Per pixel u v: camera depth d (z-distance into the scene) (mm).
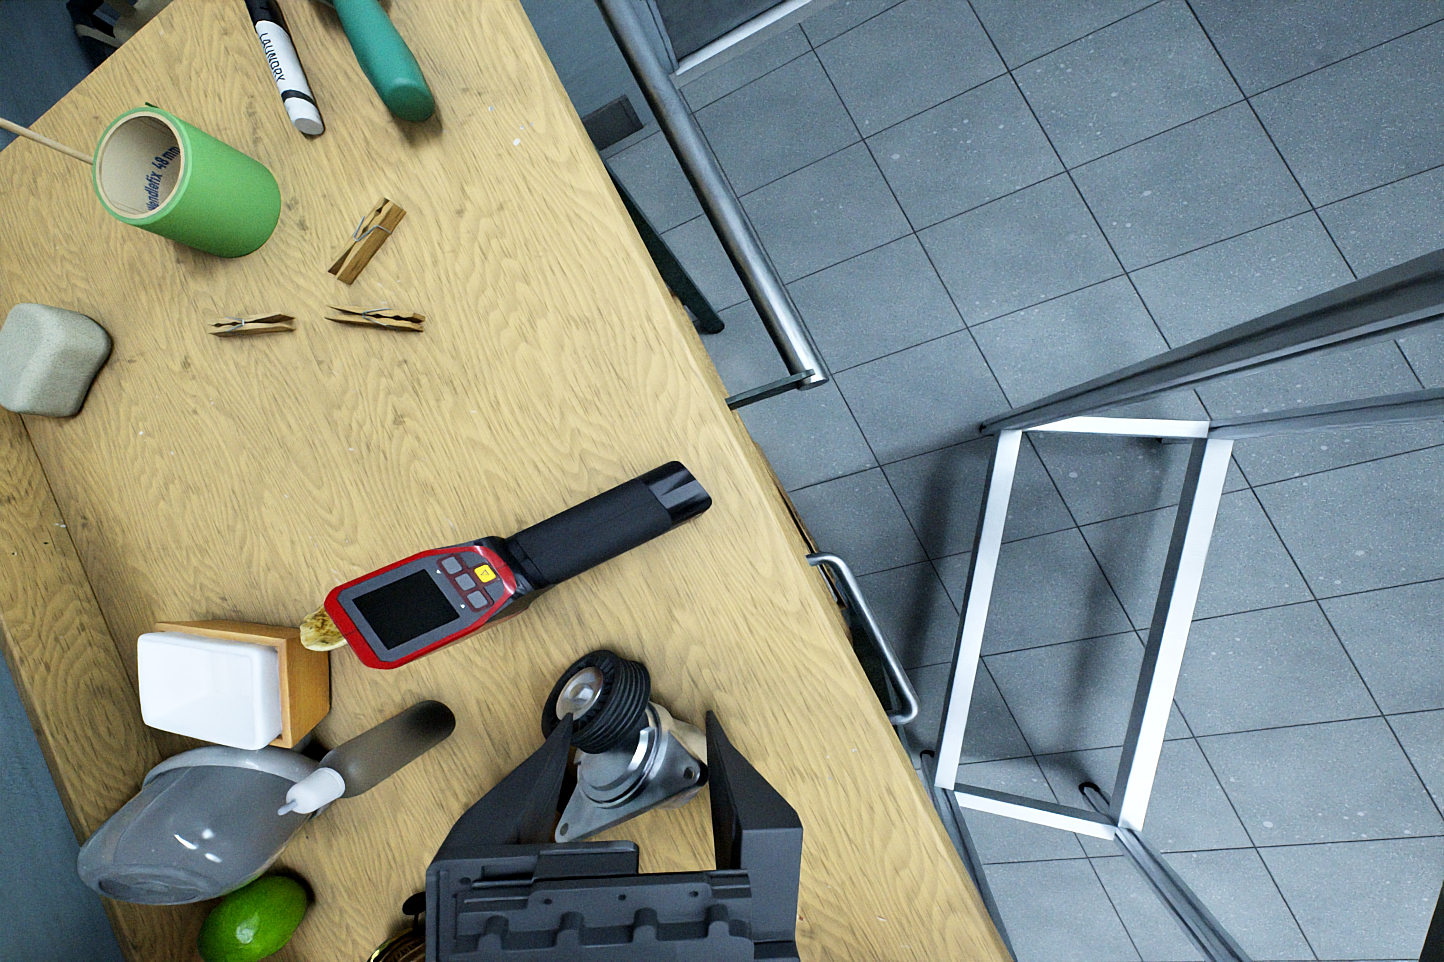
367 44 250
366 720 336
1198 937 681
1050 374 970
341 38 303
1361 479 857
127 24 647
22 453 405
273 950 327
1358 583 868
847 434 1079
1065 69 930
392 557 320
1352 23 821
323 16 305
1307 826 911
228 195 298
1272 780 920
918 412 1038
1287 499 886
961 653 920
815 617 250
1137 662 964
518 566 207
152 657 322
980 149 976
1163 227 907
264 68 320
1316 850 910
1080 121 929
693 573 266
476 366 293
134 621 394
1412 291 251
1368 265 836
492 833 147
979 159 977
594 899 130
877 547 1079
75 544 408
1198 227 893
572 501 282
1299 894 921
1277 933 934
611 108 1076
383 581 191
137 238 363
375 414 316
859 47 1021
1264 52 853
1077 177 936
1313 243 853
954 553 1039
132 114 288
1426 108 804
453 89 284
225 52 328
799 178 1070
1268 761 920
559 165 270
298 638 310
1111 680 978
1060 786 1015
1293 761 910
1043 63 938
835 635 249
